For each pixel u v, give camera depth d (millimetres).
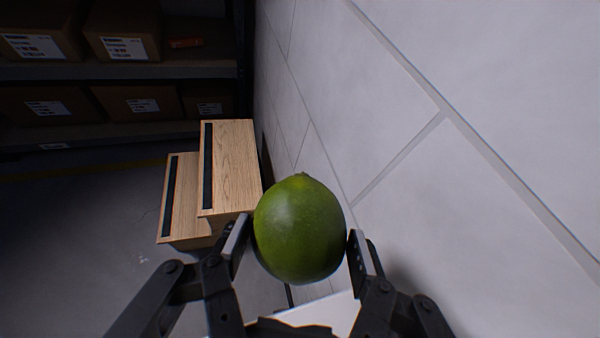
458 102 161
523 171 130
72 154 1146
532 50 119
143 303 85
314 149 440
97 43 782
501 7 130
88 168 1118
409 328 99
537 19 116
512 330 146
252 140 852
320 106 387
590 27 100
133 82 1031
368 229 294
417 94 193
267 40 695
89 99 1025
